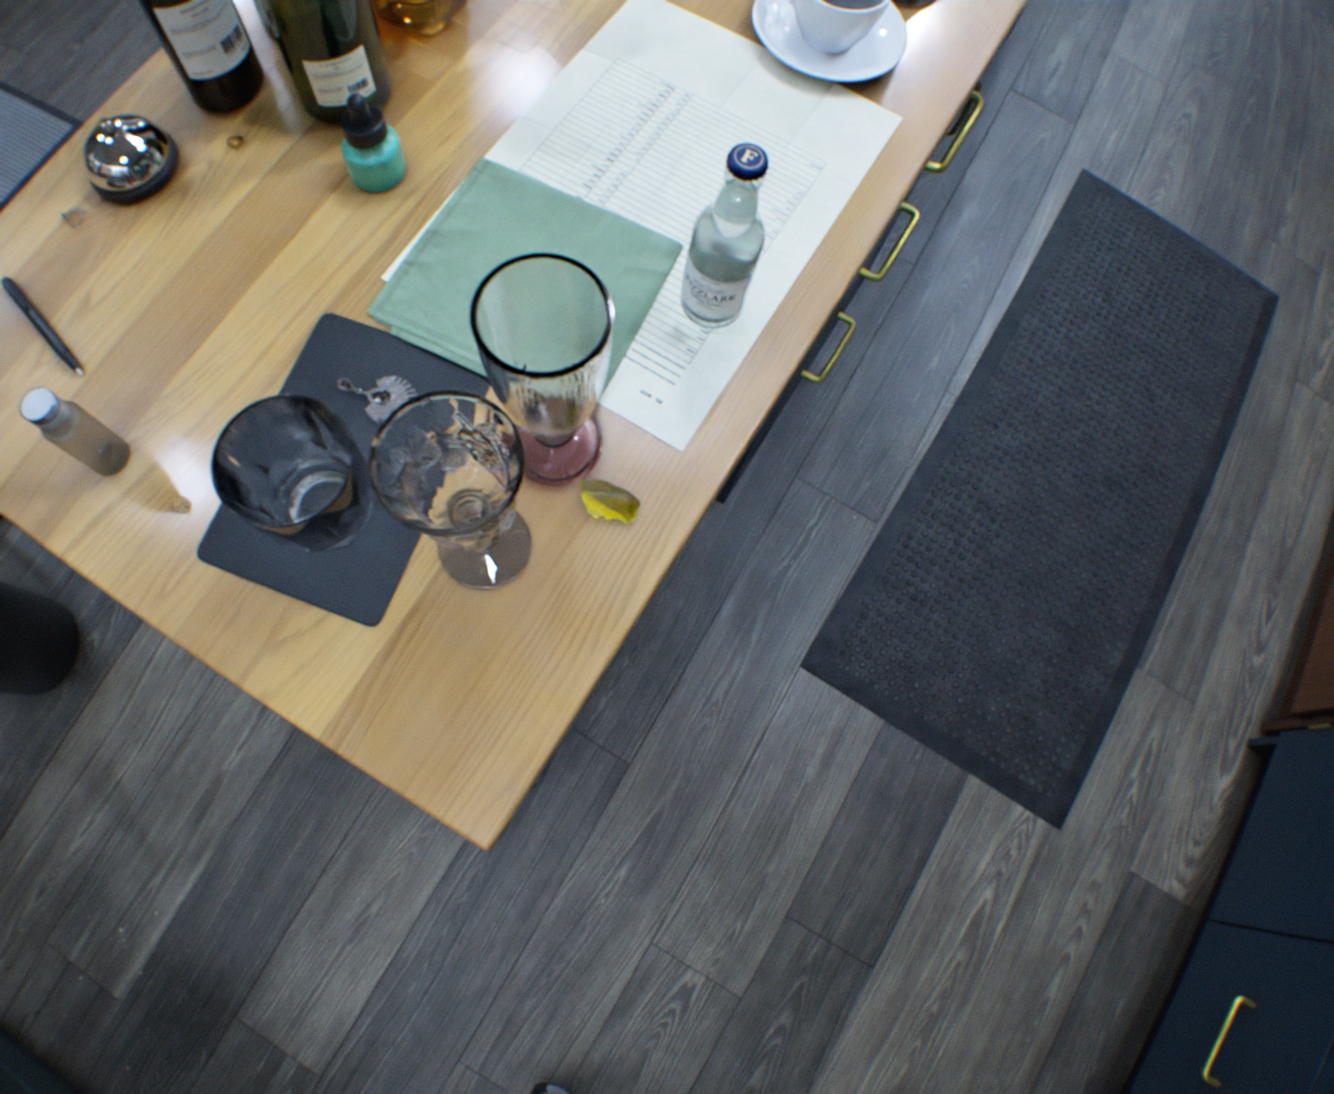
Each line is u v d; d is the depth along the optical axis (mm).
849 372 1683
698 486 628
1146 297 1760
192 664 1481
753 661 1532
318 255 661
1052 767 1500
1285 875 1234
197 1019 1337
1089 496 1634
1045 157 1852
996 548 1597
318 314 648
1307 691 1446
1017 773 1495
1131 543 1615
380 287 656
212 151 683
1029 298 1741
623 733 1489
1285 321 1785
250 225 666
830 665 1528
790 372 655
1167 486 1650
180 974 1353
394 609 595
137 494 606
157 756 1439
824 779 1487
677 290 667
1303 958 1100
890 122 721
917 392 1680
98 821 1406
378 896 1404
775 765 1489
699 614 1548
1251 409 1719
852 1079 1366
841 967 1411
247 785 1436
